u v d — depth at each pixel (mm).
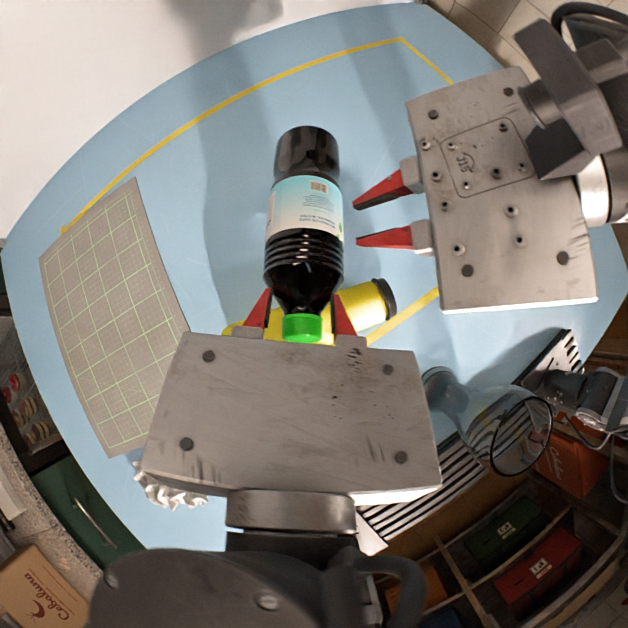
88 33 194
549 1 208
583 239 84
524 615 553
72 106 312
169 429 109
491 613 736
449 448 394
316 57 432
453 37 442
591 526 790
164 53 352
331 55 433
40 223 415
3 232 392
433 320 427
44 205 416
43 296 413
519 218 105
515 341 430
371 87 433
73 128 361
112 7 176
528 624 359
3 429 350
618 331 1299
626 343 718
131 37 267
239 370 137
